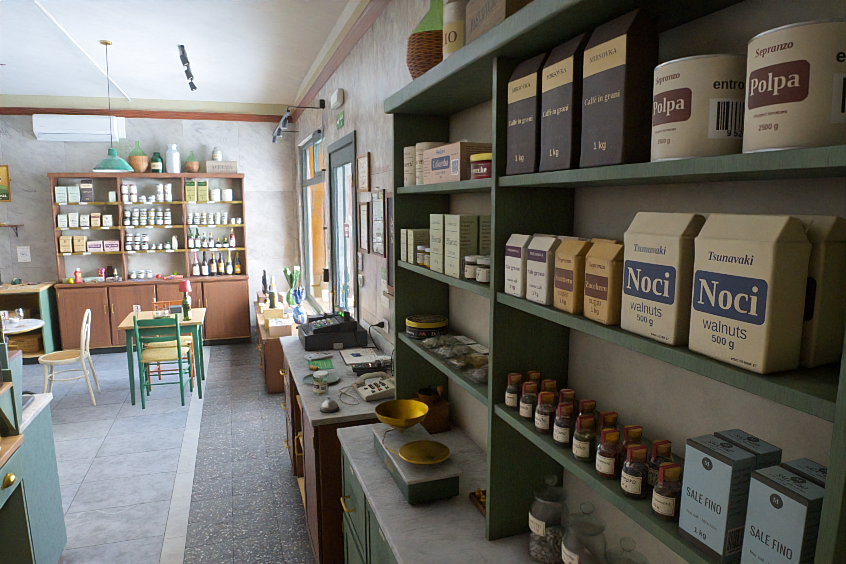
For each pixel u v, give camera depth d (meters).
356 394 2.636
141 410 4.871
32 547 2.244
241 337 7.227
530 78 1.221
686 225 0.831
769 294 0.690
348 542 2.248
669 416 1.158
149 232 7.035
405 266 2.136
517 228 1.402
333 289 5.109
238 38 4.794
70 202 6.468
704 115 0.797
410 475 1.679
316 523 2.468
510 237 1.367
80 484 3.541
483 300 2.011
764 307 0.697
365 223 3.727
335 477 2.404
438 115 2.212
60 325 6.489
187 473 3.723
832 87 0.624
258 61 5.588
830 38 0.617
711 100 0.790
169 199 6.856
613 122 0.960
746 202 0.955
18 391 2.290
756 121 0.694
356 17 3.744
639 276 0.917
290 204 7.598
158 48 5.043
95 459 3.904
